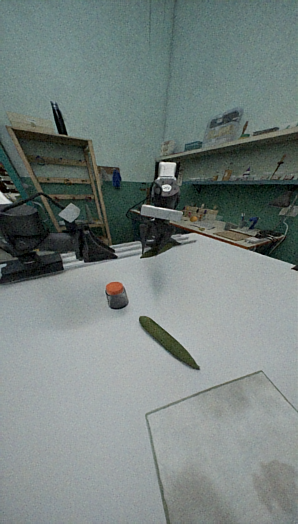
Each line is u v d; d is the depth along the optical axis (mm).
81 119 1300
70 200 1673
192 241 880
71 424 206
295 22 739
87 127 1351
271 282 535
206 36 1049
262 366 280
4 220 232
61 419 210
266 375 266
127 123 1470
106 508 153
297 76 793
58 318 368
